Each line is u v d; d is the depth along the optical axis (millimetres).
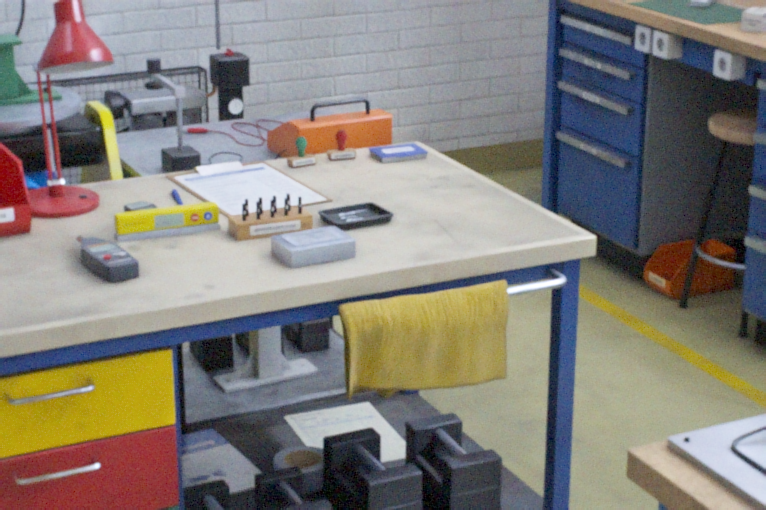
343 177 3347
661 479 1903
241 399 3754
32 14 5215
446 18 5901
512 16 6024
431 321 2785
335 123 3551
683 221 4999
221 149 3699
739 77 4303
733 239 5114
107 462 2722
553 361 3083
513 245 2934
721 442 1955
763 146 4304
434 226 3039
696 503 1843
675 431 4006
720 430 1987
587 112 5083
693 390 4243
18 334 2534
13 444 2634
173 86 3460
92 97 5391
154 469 2767
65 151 3424
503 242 2950
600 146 5039
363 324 2740
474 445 3498
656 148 4865
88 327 2584
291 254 2804
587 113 5084
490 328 2859
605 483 3741
